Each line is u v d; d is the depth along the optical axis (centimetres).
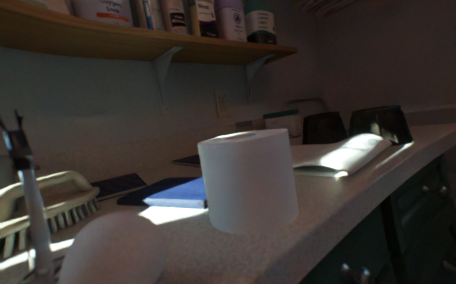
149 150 77.1
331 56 148.1
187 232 27.9
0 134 58.3
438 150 57.1
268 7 96.4
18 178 58.0
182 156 84.8
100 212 41.0
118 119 73.3
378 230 44.8
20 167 19.4
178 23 72.6
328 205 29.3
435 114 120.4
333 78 149.5
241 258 21.3
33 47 59.0
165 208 37.3
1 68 59.1
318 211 28.1
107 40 57.9
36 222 19.9
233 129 101.2
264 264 20.0
